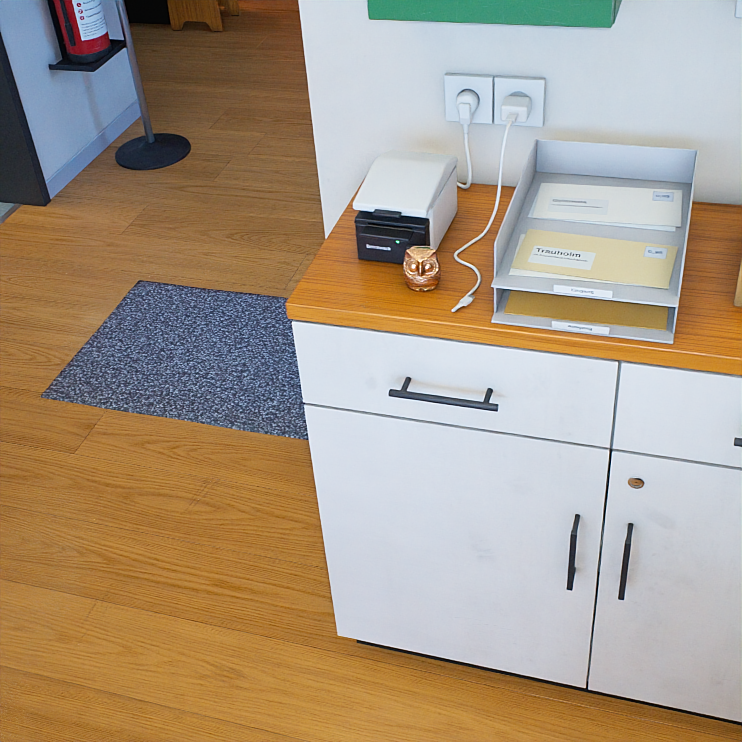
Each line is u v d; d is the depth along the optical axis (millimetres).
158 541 2422
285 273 3296
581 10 1428
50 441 2734
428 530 1788
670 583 1689
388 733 1982
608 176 1662
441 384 1571
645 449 1529
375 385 1614
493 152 1772
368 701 2041
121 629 2227
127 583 2327
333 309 1544
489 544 1763
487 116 1720
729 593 1662
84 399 2856
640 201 1590
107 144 4127
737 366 1391
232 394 2825
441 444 1650
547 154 1670
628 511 1617
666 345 1415
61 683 2129
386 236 1566
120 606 2277
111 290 3294
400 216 1590
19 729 2050
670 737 1932
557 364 1481
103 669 2148
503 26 1631
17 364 3017
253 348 2984
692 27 1545
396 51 1711
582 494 1625
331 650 2143
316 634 2178
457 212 1741
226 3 5204
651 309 1474
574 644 1861
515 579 1799
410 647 2019
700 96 1605
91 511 2516
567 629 1841
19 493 2585
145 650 2178
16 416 2827
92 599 2298
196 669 2131
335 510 1830
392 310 1529
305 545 2377
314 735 1991
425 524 1781
